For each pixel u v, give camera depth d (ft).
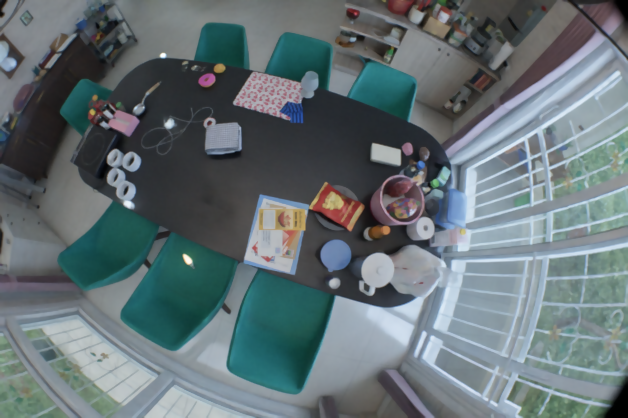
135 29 7.782
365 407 4.574
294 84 3.931
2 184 3.584
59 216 5.375
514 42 5.161
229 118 3.706
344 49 6.011
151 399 2.849
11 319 1.581
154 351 4.610
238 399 4.154
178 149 3.530
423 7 3.771
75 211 5.479
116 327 4.592
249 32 7.535
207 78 3.842
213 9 8.048
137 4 8.633
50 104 4.618
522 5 3.706
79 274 2.721
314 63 4.394
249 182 3.446
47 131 4.945
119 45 6.982
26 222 3.844
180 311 3.501
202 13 7.960
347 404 4.606
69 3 3.283
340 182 3.514
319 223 3.346
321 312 3.901
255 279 3.898
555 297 1.741
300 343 3.653
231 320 5.123
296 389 2.462
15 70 2.529
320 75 4.616
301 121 3.738
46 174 5.703
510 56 3.673
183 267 3.993
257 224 3.272
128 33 7.715
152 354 4.426
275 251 3.181
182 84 3.879
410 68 5.691
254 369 2.640
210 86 3.874
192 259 4.046
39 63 3.589
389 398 4.442
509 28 5.108
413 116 6.841
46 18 2.696
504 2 4.640
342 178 3.532
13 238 2.651
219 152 3.461
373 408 4.560
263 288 3.981
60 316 3.358
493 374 2.424
